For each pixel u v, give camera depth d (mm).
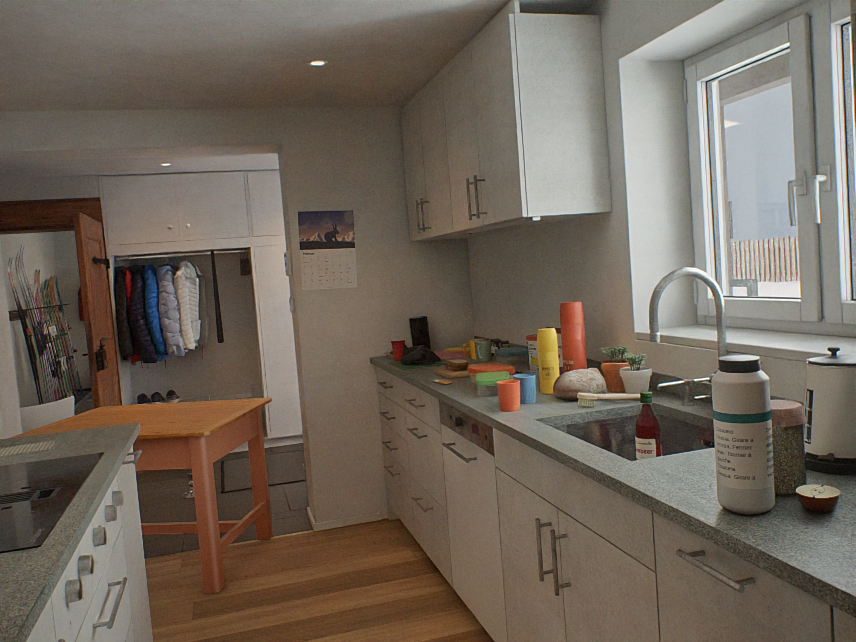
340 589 3268
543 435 1965
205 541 3313
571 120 2608
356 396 4085
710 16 2136
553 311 3223
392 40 2907
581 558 1800
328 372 4035
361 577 3380
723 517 1274
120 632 2021
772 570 1106
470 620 2893
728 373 1269
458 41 2985
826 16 1972
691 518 1293
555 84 2585
